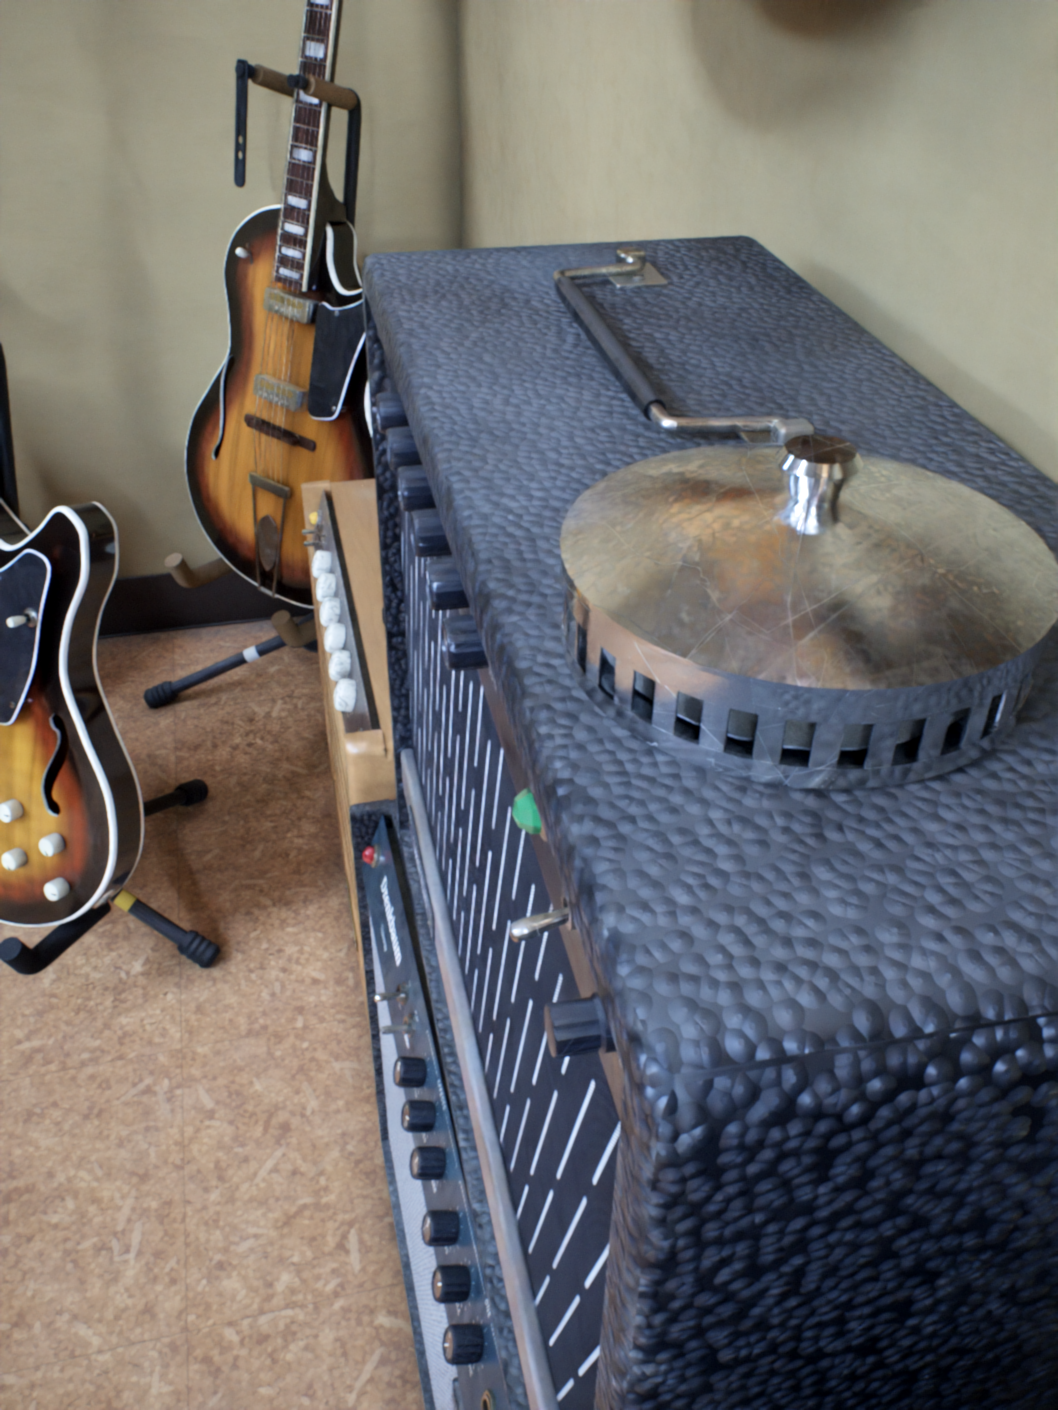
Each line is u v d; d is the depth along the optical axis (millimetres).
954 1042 249
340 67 1556
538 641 349
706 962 254
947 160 569
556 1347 482
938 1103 252
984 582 303
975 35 538
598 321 527
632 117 975
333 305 1476
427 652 662
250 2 1493
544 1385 500
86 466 1774
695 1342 290
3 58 1467
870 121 630
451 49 1575
